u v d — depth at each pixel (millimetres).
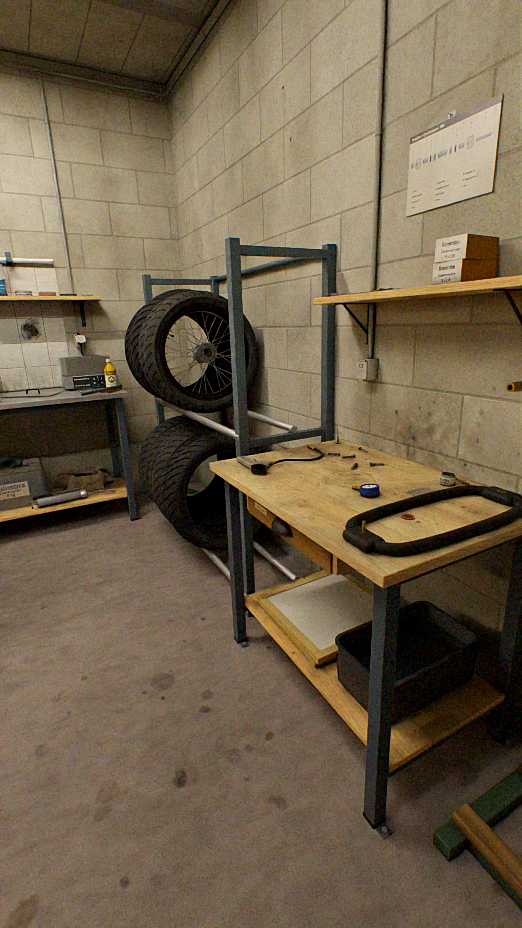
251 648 1769
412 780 1243
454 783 1231
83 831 1144
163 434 2562
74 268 2897
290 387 2176
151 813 1181
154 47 2491
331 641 1467
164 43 2458
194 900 999
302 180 1825
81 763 1323
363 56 1444
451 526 1057
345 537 993
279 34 1797
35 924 968
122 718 1471
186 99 2655
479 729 1390
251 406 2585
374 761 1070
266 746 1357
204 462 3468
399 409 1567
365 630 1374
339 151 1612
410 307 1449
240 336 1614
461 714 1232
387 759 1078
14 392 2874
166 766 1306
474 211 1204
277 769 1286
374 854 1074
